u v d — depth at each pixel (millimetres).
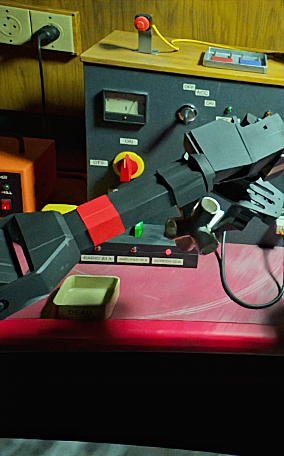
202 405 1657
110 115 895
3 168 960
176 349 804
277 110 919
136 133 920
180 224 689
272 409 1675
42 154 1038
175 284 897
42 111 1285
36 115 1311
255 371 1631
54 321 794
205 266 953
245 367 1702
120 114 895
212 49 994
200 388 1711
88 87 881
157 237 936
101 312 797
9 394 1319
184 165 522
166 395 1675
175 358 1665
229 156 529
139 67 868
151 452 685
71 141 1343
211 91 897
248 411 1658
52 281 431
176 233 684
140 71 875
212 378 1600
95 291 856
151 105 901
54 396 1640
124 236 928
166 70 873
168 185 503
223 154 528
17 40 1179
